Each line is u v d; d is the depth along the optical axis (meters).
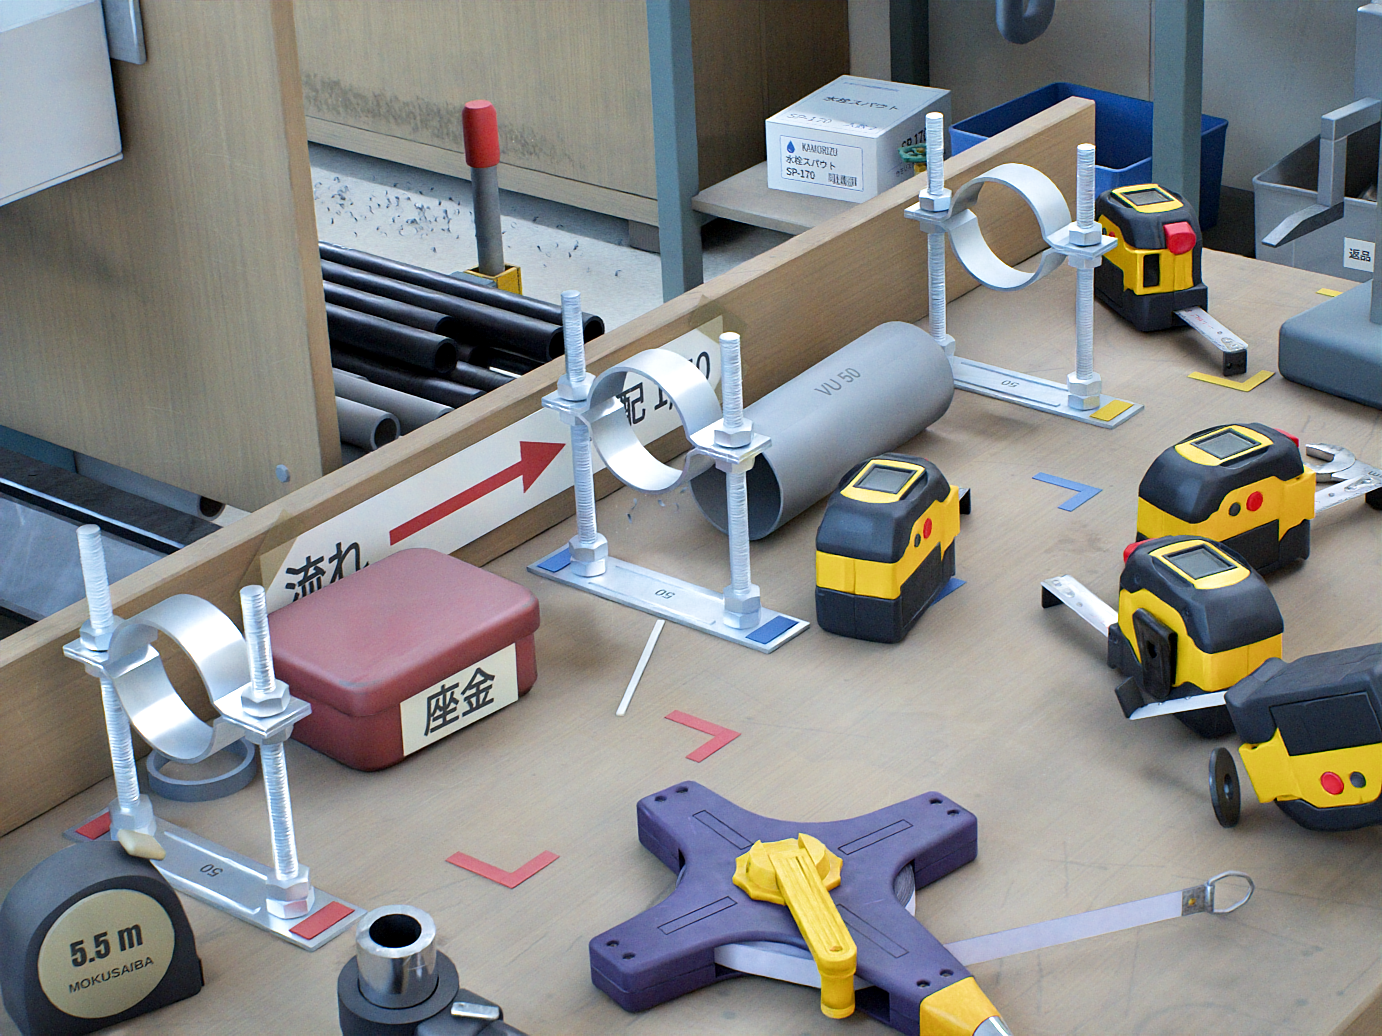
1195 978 1.197
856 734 1.377
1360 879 1.253
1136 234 1.743
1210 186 3.715
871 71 4.377
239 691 1.236
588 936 1.243
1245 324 1.770
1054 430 1.654
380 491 1.468
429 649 1.365
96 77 1.460
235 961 1.240
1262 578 1.351
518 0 4.206
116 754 1.304
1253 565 1.476
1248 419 1.654
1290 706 1.257
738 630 1.465
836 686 1.416
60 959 1.175
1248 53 3.969
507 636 1.394
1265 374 1.705
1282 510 1.473
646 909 1.259
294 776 1.368
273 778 1.237
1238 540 1.464
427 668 1.361
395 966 1.120
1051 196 1.644
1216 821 1.297
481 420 1.513
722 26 4.140
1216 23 3.983
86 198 1.530
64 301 1.575
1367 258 3.385
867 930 1.199
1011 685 1.409
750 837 1.264
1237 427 1.484
